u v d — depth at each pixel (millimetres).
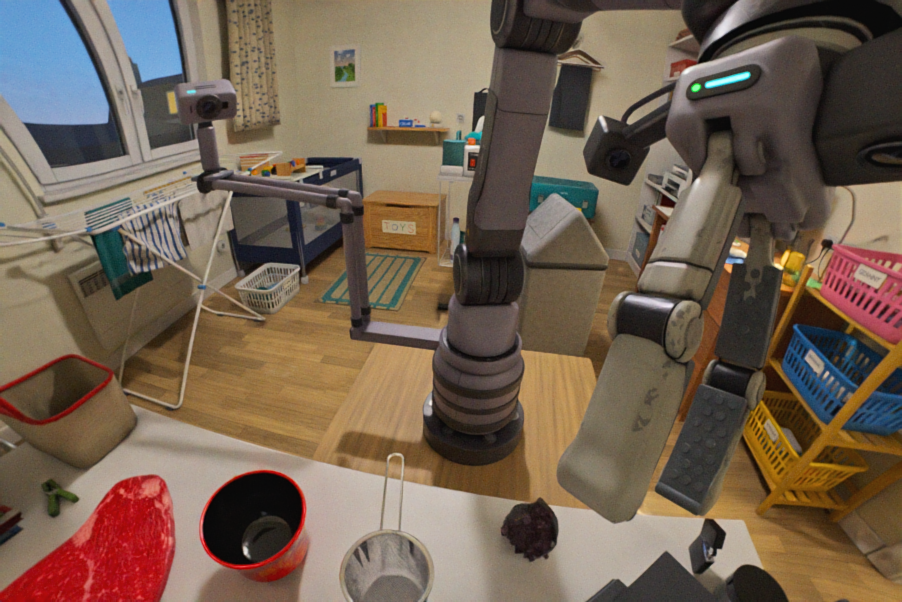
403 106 2983
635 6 181
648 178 2863
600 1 206
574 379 894
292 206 2344
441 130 2854
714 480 90
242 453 505
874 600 929
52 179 1306
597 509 66
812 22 70
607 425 70
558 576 383
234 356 1896
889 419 903
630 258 3160
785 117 62
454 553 407
